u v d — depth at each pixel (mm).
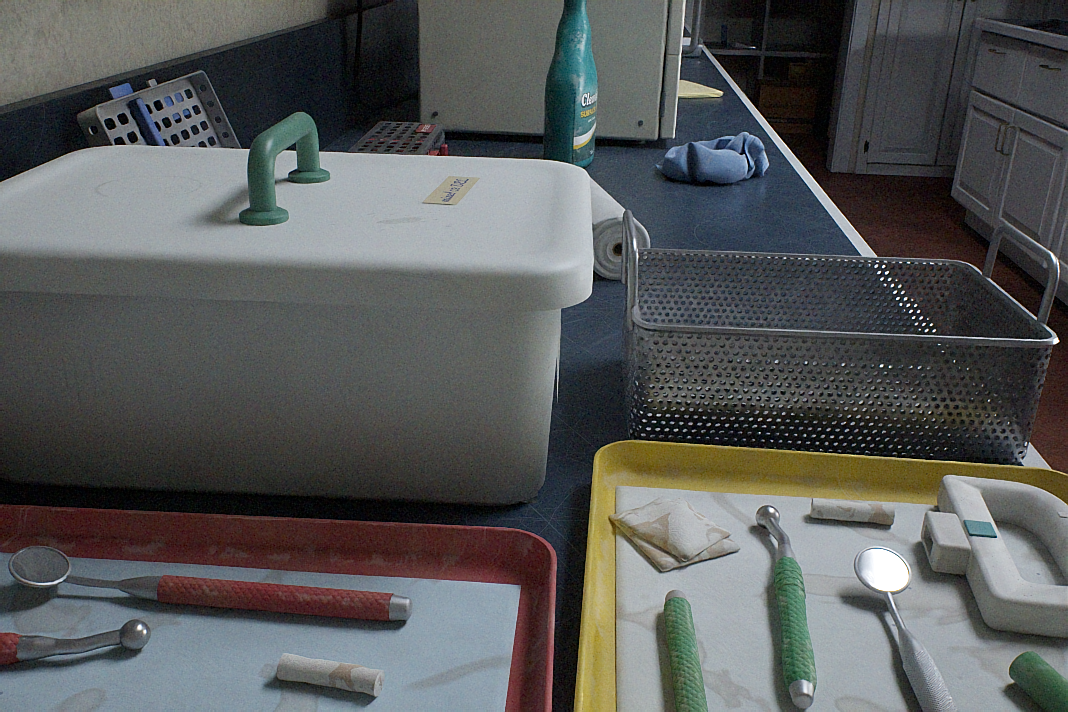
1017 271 3778
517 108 1354
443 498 493
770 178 1209
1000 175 3849
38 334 463
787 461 515
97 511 445
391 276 429
